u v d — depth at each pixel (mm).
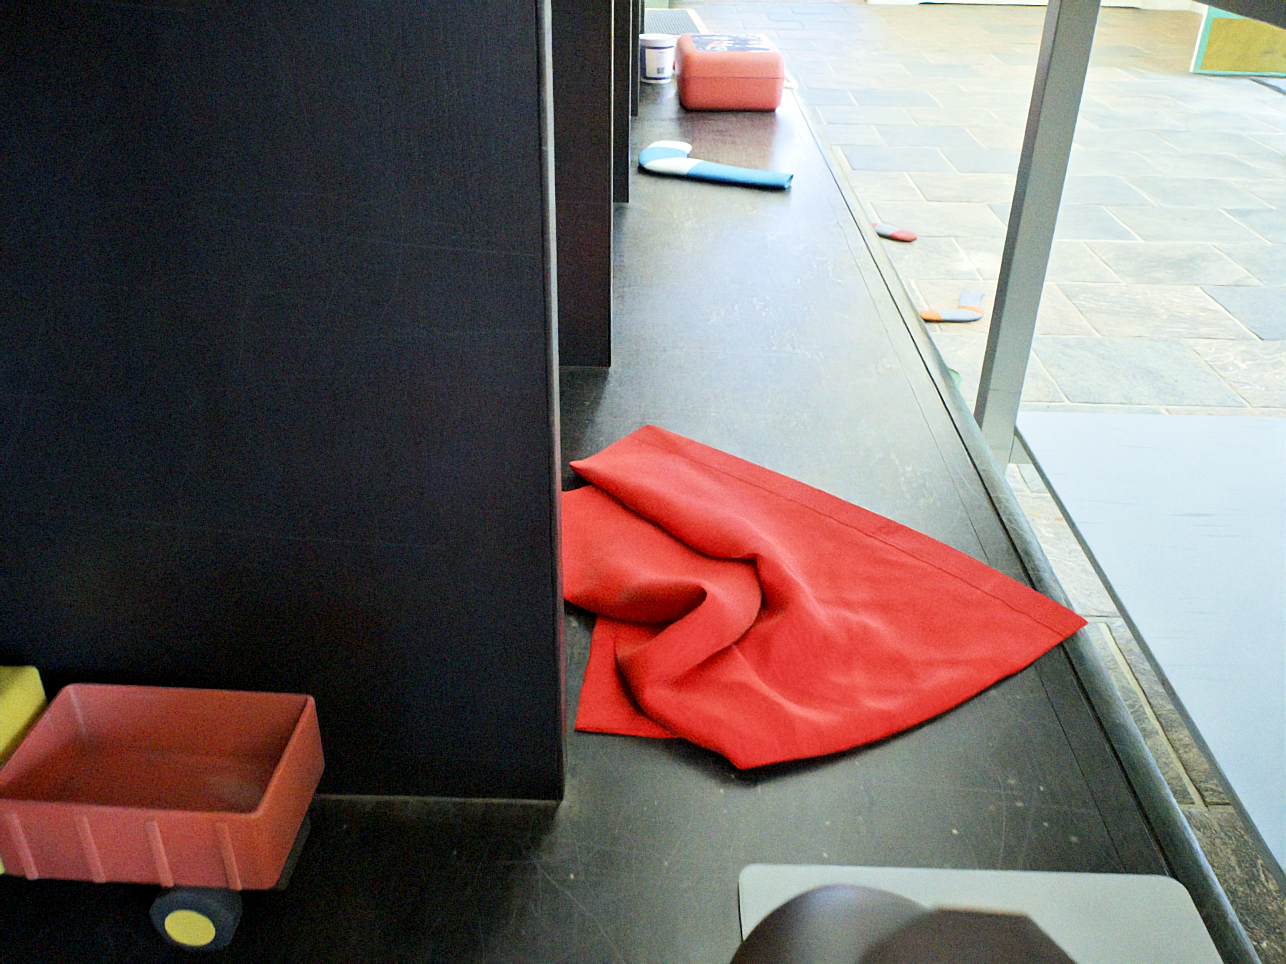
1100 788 509
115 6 338
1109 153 3500
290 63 345
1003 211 2929
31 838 401
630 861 468
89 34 342
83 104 352
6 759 414
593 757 521
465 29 339
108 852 403
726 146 1562
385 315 385
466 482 417
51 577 442
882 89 4350
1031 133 1181
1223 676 935
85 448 413
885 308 1028
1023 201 1202
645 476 719
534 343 389
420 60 344
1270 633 987
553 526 426
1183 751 1189
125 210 369
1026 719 548
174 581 442
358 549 433
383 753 485
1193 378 2028
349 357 393
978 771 517
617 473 720
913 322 1000
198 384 399
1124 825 490
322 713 474
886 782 510
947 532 696
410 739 480
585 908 447
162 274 379
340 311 385
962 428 820
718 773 513
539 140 355
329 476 417
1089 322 2260
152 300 384
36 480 421
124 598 447
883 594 633
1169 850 478
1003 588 640
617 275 1095
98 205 368
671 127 1659
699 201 1323
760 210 1294
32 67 347
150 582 443
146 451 413
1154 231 2797
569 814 490
